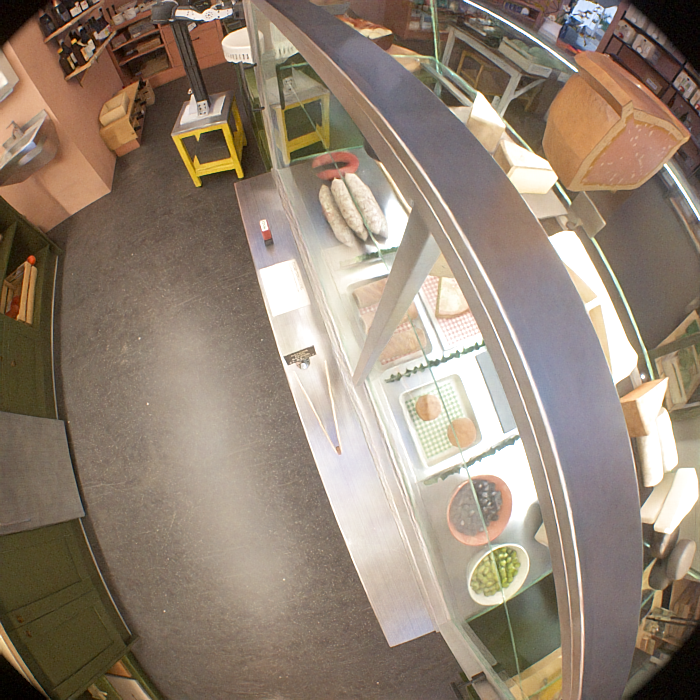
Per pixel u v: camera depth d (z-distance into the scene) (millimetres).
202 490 1269
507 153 391
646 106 58
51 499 954
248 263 1554
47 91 778
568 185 112
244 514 1250
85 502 1204
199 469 1294
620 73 72
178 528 1213
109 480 1249
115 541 1163
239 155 1598
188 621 1072
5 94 509
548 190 464
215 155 1525
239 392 1389
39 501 868
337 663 1040
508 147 394
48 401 1267
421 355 757
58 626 568
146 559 1154
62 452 1171
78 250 1589
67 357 1404
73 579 849
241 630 1081
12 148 827
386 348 726
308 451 1332
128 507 1221
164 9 545
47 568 731
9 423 848
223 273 1538
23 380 1054
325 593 1159
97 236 1614
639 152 86
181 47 850
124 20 1209
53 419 1186
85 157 1340
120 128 1568
